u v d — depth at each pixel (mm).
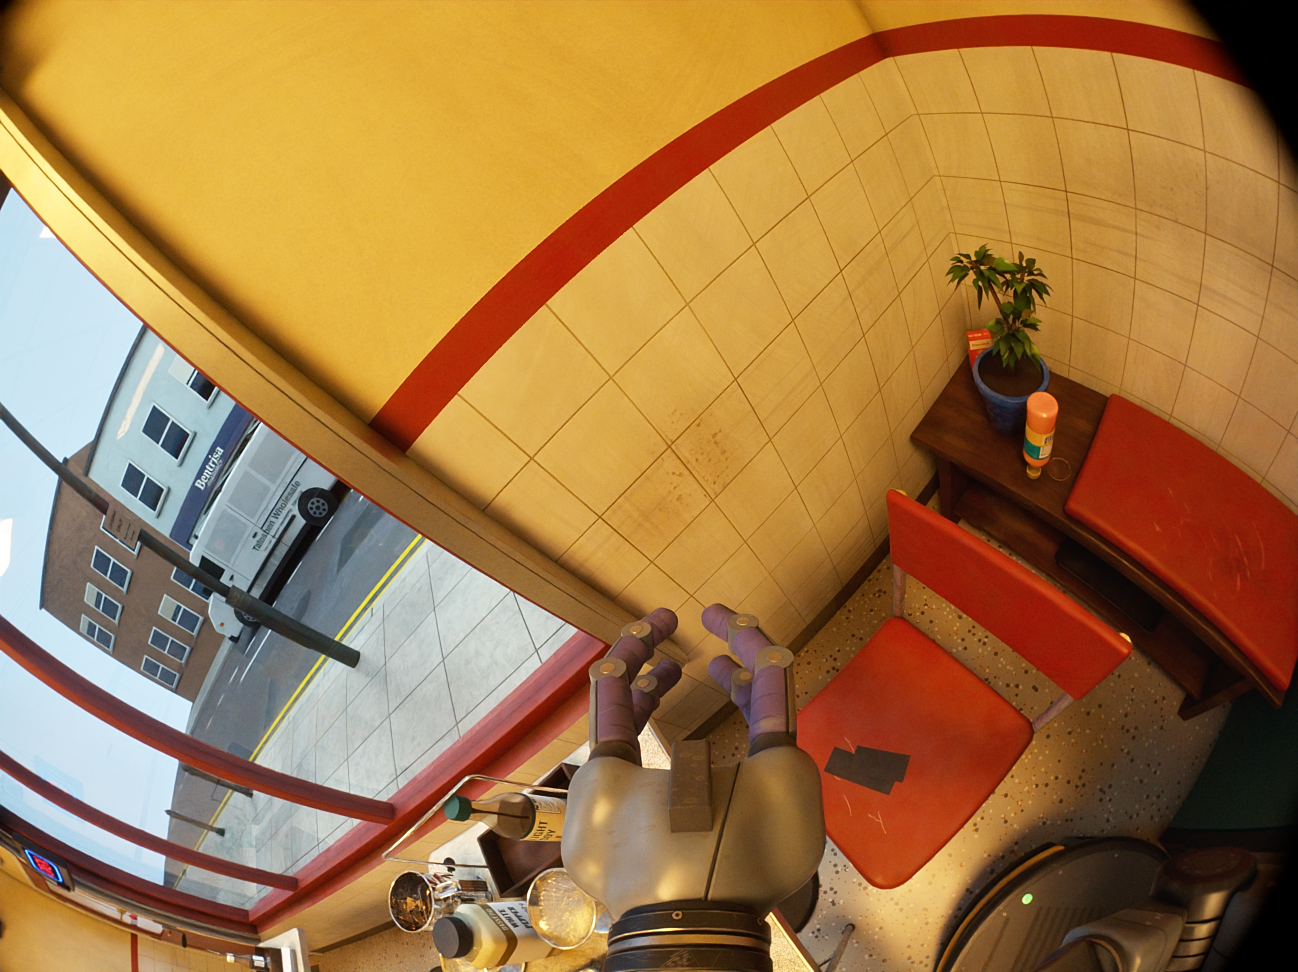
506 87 347
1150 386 415
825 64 427
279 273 357
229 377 335
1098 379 561
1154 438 407
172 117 193
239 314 355
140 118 166
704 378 640
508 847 611
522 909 467
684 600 865
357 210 362
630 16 330
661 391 622
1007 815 584
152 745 569
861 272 659
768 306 621
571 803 159
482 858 629
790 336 665
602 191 454
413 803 991
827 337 698
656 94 403
